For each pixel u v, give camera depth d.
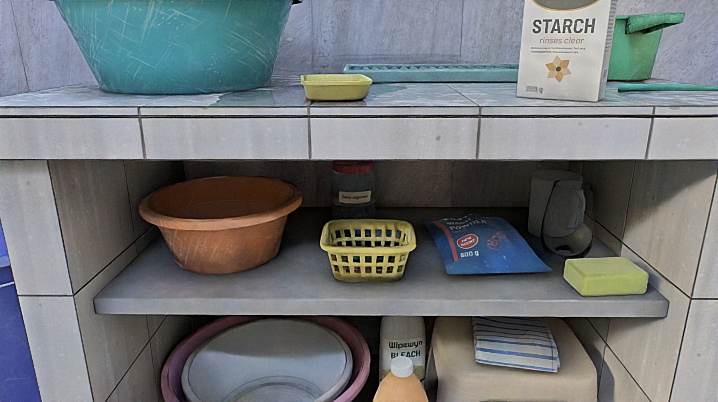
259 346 1.154
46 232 0.688
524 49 0.659
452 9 1.036
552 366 0.879
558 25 0.629
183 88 0.719
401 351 1.089
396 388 0.823
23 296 0.719
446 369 0.904
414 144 0.614
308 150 0.619
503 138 0.610
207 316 1.258
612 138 0.607
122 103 0.632
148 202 0.856
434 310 0.759
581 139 0.608
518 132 0.607
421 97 0.683
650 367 0.802
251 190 1.001
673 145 0.609
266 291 0.780
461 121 0.604
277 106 0.604
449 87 0.809
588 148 0.612
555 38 0.635
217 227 0.765
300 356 1.154
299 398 1.109
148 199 0.870
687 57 1.056
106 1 0.649
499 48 1.057
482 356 0.907
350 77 0.742
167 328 1.052
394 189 1.152
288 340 1.160
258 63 0.771
